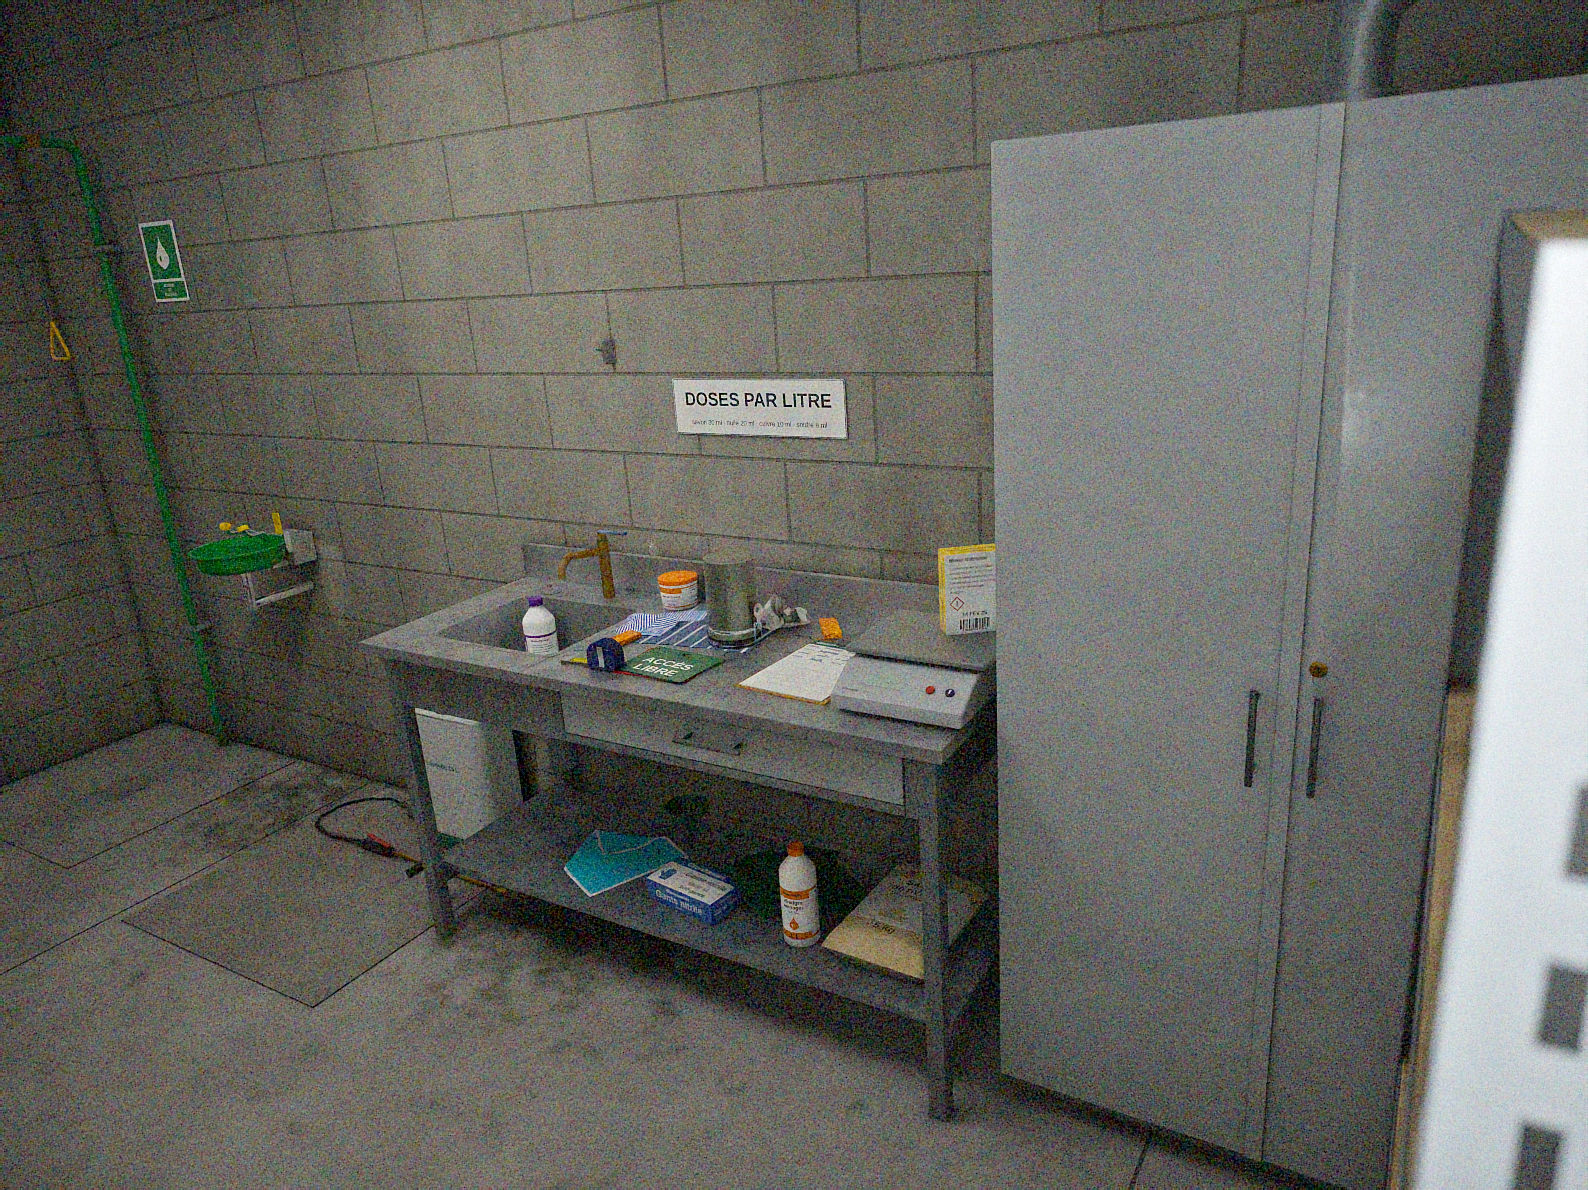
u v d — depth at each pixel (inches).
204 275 144.32
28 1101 99.86
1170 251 65.57
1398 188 58.86
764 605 111.97
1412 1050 23.21
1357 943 72.22
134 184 146.21
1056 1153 86.68
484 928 121.35
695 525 114.69
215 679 173.12
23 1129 96.53
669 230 105.62
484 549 132.34
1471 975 8.67
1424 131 57.55
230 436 151.94
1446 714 40.91
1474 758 8.30
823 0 91.30
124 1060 104.35
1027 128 86.03
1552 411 7.32
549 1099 95.86
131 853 142.77
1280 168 61.39
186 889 132.95
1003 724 80.95
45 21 145.62
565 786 134.28
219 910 127.99
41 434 164.85
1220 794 74.00
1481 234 57.60
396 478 136.72
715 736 91.00
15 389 161.29
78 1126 96.45
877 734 81.17
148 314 153.31
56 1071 103.49
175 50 134.18
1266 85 76.99
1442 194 57.95
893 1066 96.98
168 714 184.21
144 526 170.44
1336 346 62.57
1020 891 84.53
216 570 138.22
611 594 118.33
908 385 97.66
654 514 117.09
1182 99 79.92
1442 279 59.06
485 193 115.91
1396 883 69.78
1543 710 7.86
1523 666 7.85
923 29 87.85
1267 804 72.55
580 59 105.05
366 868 134.91
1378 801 68.84
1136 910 79.87
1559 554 7.53
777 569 110.43
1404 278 59.93
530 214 113.67
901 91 90.22
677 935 103.03
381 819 146.81
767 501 109.13
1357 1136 76.26
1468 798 8.50
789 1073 96.99
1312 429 64.32
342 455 140.77
